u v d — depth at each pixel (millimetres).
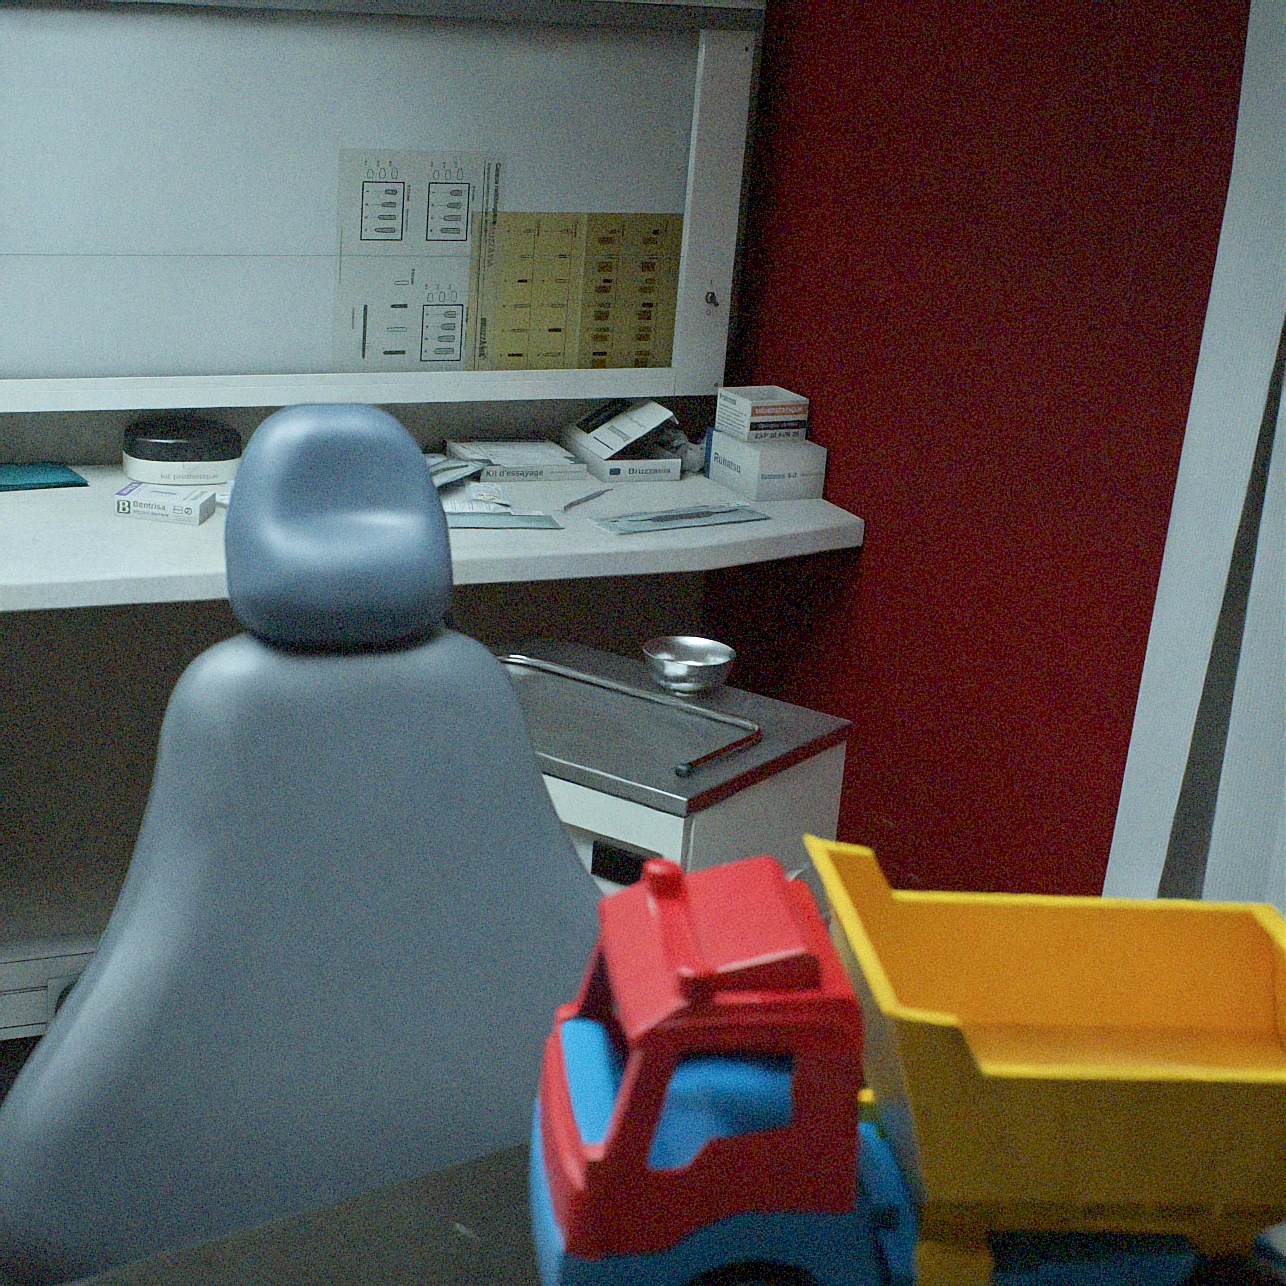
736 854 2820
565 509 3264
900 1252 1303
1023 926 1433
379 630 2000
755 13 3372
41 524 3015
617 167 3380
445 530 2030
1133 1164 1259
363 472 2007
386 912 1987
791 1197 1260
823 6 3372
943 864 3247
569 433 3538
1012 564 3069
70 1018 1884
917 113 3189
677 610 3767
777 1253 1267
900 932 1425
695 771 2775
